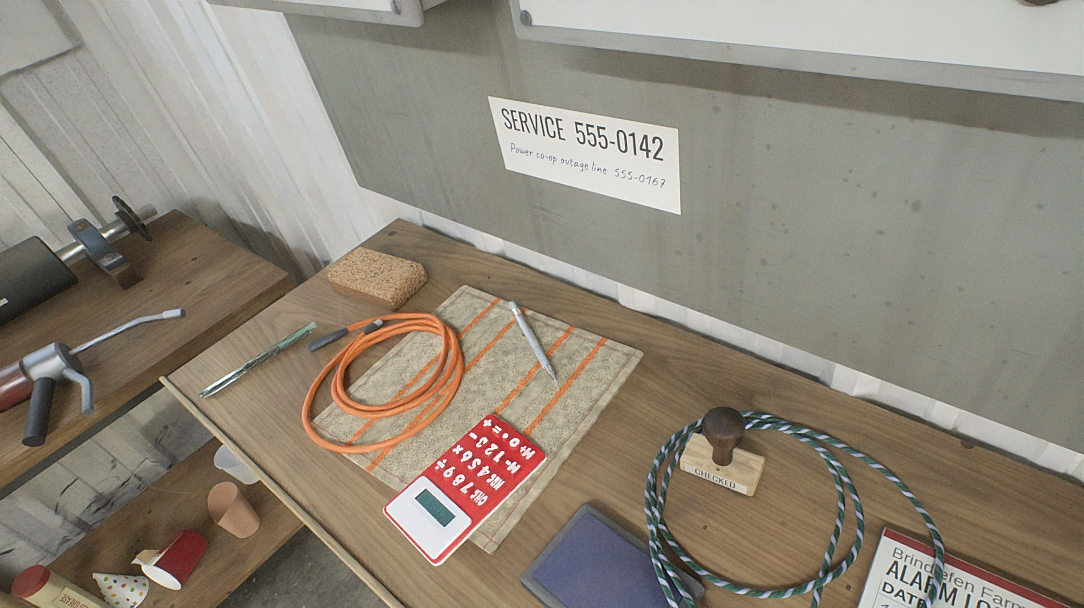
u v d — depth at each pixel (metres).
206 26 0.909
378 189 0.804
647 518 0.457
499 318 0.656
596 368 0.580
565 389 0.567
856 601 0.398
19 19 1.044
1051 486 0.432
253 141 1.081
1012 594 0.378
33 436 0.821
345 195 0.981
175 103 1.219
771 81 0.370
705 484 0.477
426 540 0.466
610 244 0.567
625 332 0.616
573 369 0.584
